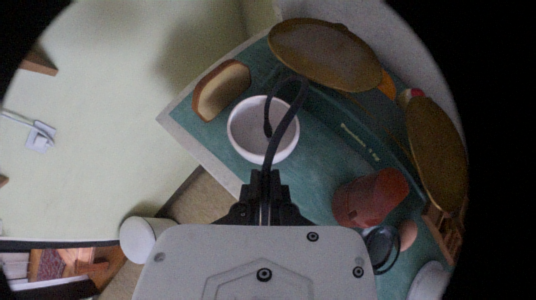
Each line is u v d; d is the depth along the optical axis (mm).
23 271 1603
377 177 134
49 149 346
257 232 80
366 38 239
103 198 695
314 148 274
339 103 206
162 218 1147
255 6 409
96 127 461
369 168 247
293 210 111
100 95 396
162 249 77
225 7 420
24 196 319
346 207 194
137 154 704
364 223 168
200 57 565
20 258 1571
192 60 553
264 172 142
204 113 287
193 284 62
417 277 175
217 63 345
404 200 208
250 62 325
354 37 165
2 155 194
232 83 274
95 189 623
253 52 329
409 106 133
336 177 259
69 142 402
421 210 204
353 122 206
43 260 1634
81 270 992
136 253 842
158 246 79
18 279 1563
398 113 181
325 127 274
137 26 309
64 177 454
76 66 267
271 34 189
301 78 149
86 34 221
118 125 531
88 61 286
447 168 111
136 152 692
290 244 72
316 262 63
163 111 349
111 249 1321
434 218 184
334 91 210
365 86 154
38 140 276
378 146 194
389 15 135
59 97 284
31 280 1778
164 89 573
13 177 255
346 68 165
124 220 938
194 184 1246
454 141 108
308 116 283
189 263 70
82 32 208
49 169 380
